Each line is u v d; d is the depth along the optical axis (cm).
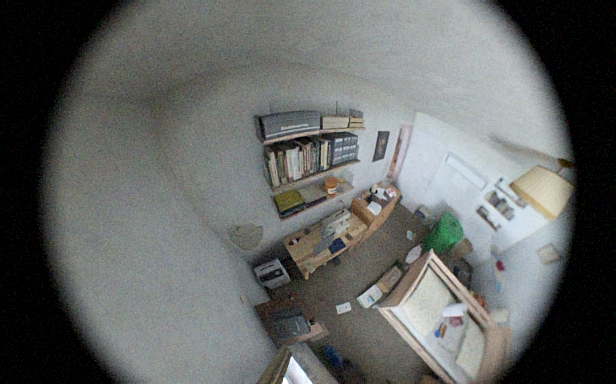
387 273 139.8
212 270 54.8
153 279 11.6
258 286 125.3
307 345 71.2
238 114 54.8
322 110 79.8
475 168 75.3
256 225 113.0
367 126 112.2
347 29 12.9
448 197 149.6
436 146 139.7
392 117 125.0
